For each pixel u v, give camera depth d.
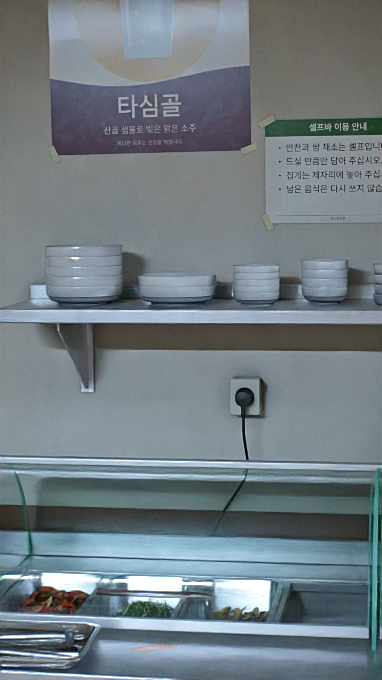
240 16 2.679
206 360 2.769
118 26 2.721
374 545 2.252
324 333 2.723
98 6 2.724
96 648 2.244
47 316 2.542
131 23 2.716
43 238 2.797
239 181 2.717
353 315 2.448
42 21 2.746
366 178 2.673
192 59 2.704
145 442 2.809
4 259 2.815
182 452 2.799
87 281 2.575
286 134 2.690
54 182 2.780
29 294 2.815
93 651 2.229
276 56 2.677
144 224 2.759
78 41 2.738
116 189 2.760
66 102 2.756
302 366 2.738
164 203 2.747
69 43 2.742
